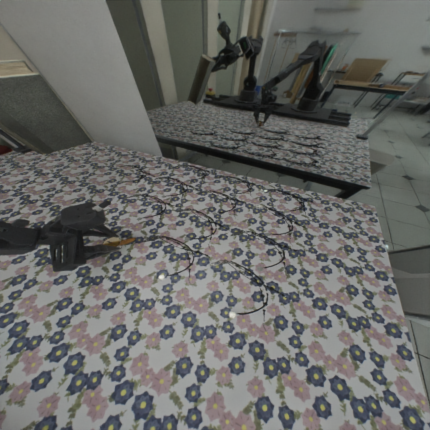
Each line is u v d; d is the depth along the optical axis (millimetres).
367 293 320
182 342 256
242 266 345
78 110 747
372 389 229
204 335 264
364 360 250
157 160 640
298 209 474
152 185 529
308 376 235
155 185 530
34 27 480
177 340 258
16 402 208
